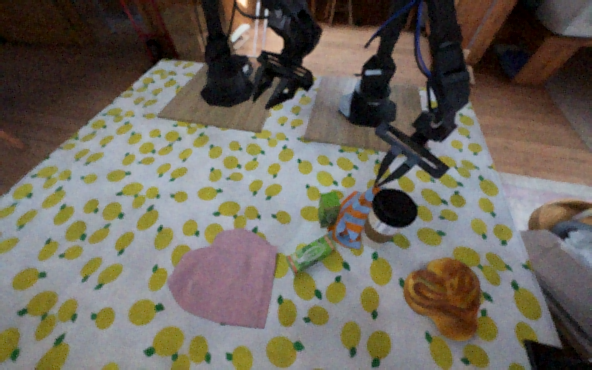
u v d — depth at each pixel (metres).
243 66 0.904
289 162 0.687
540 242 0.849
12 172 1.619
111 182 0.648
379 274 0.494
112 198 0.616
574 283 0.736
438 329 0.423
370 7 3.518
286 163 0.684
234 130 0.774
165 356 0.413
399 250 0.524
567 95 2.100
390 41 0.613
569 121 1.884
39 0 2.433
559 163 1.625
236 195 0.618
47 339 0.430
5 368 0.405
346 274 0.494
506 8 1.909
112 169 0.676
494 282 0.482
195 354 0.414
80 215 0.586
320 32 0.511
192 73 0.998
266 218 0.576
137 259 0.518
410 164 0.418
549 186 1.500
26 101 2.129
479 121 1.903
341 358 0.409
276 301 0.464
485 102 2.057
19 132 1.872
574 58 2.507
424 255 0.517
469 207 0.590
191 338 0.429
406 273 0.494
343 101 0.830
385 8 3.487
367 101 0.729
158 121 0.806
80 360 0.411
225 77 0.799
